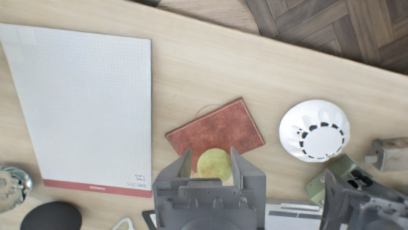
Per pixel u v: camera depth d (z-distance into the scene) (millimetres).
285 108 333
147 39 293
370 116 332
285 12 928
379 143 333
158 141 372
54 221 413
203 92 329
